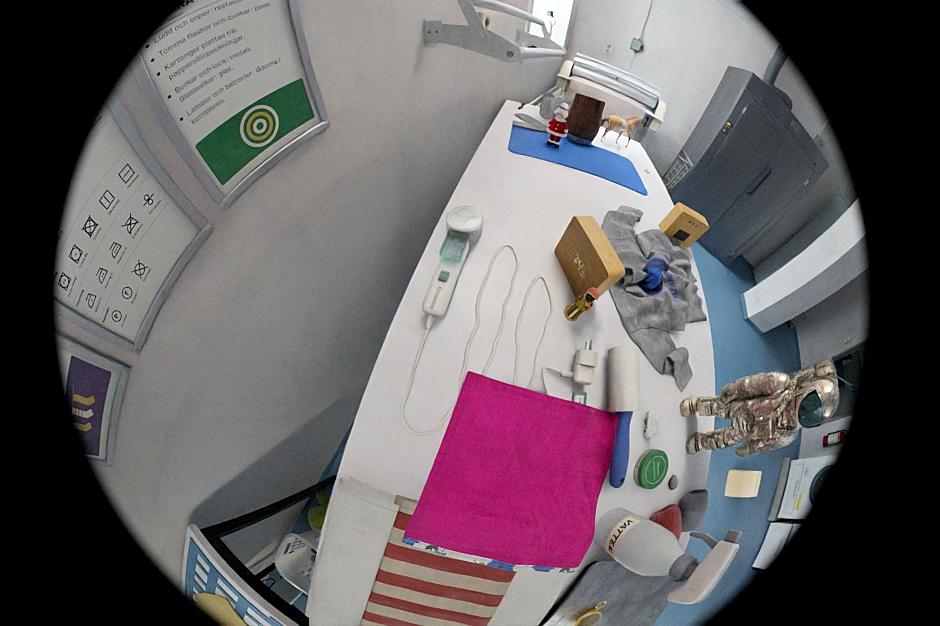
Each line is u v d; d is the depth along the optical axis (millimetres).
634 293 383
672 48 705
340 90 256
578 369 303
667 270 391
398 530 193
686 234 435
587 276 336
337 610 101
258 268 296
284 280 362
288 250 344
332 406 720
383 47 252
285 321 400
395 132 434
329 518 192
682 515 169
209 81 81
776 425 89
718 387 1053
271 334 372
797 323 1102
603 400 304
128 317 89
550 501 230
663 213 526
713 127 880
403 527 196
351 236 492
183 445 172
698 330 358
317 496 762
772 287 981
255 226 260
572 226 347
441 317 348
